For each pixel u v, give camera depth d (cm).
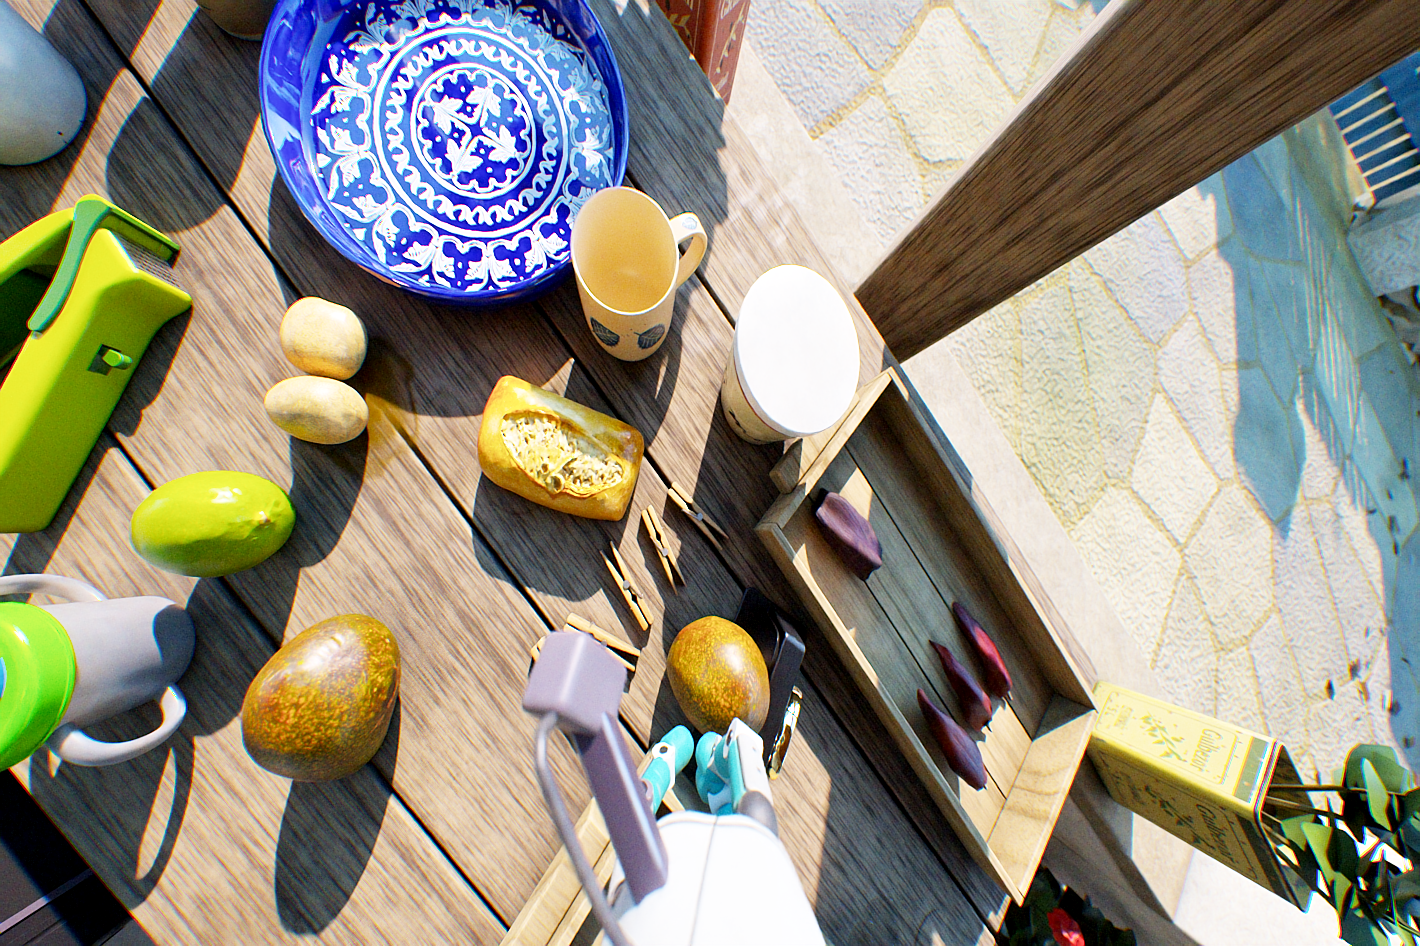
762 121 56.4
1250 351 194.9
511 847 25.7
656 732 28.9
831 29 143.7
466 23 29.7
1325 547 194.4
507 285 28.4
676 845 9.4
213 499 19.4
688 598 30.5
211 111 25.7
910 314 42.2
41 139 22.3
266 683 17.7
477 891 25.4
